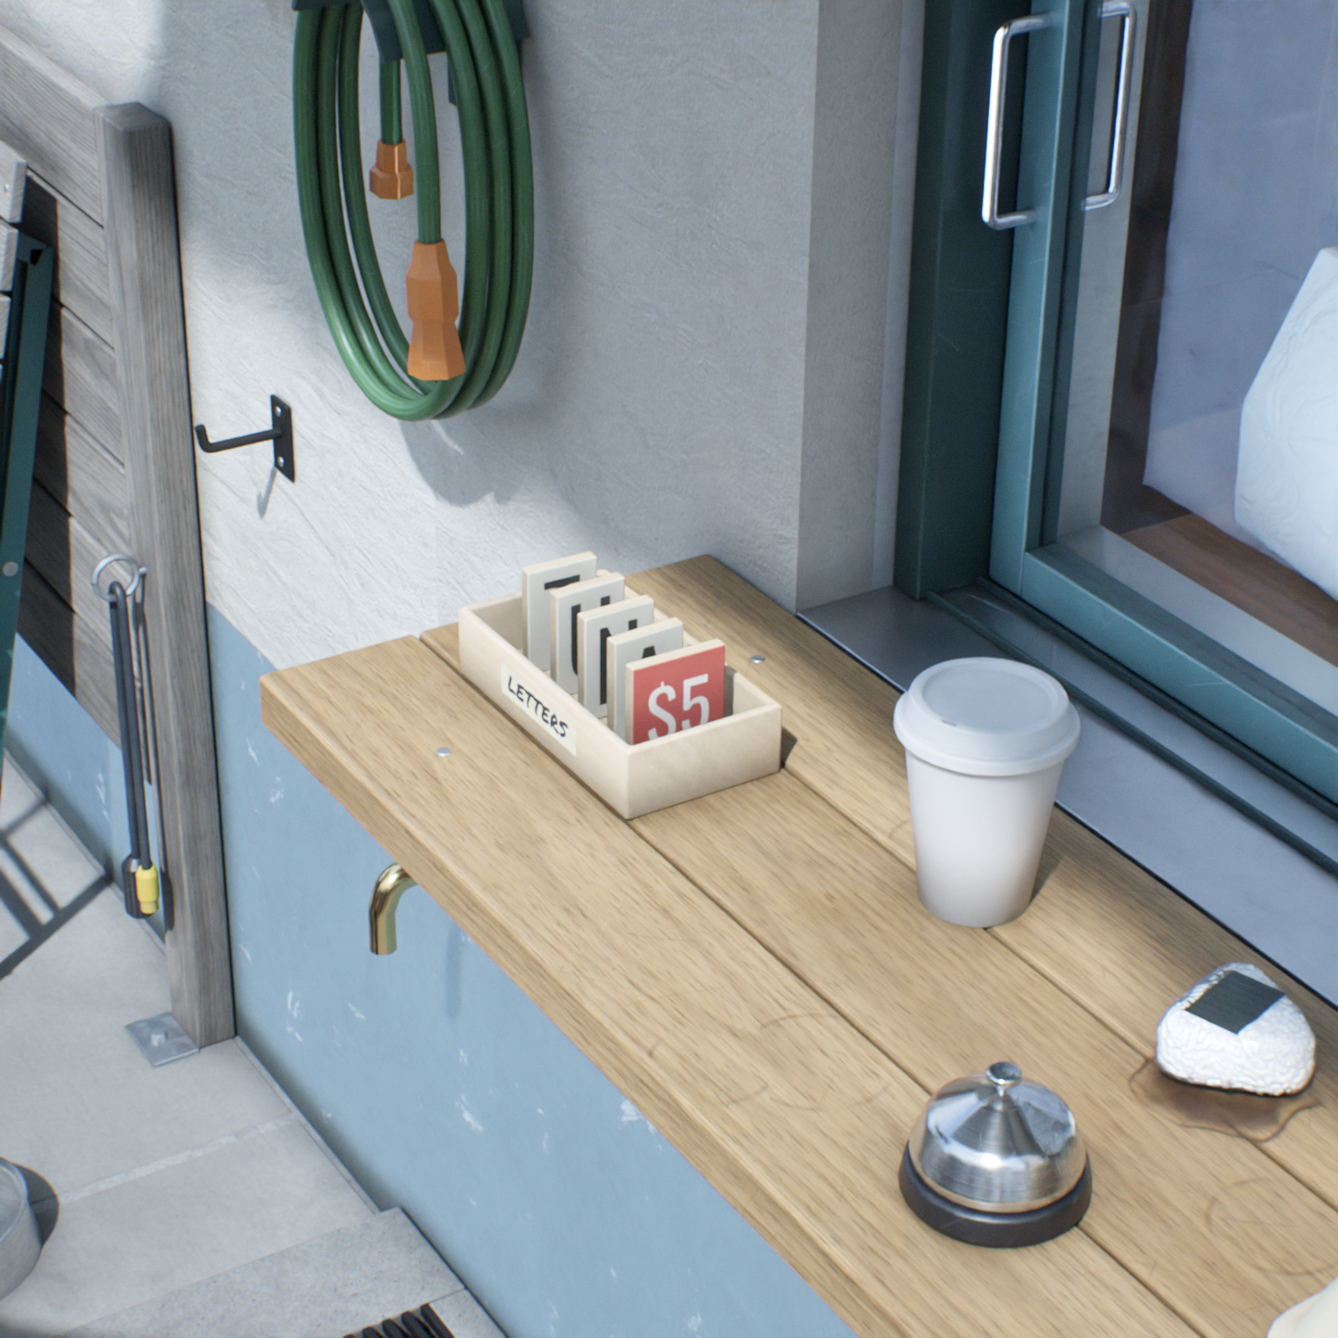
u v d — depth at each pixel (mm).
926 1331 1260
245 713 2771
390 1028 2646
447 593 2299
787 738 1703
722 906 1553
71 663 3058
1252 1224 1325
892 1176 1352
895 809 1636
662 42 1810
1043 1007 1471
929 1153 1315
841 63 1679
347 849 2627
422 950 2531
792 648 1800
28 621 3156
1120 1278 1292
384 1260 2665
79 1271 2711
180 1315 2597
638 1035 1446
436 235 1933
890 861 1588
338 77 2073
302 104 2062
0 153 2684
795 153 1711
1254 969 1503
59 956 3158
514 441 2129
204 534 2748
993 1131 1304
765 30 1706
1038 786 1487
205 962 2970
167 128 2554
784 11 1684
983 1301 1277
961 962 1505
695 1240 2199
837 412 1791
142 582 2791
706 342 1855
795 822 1622
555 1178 2403
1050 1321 1267
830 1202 1335
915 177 1745
